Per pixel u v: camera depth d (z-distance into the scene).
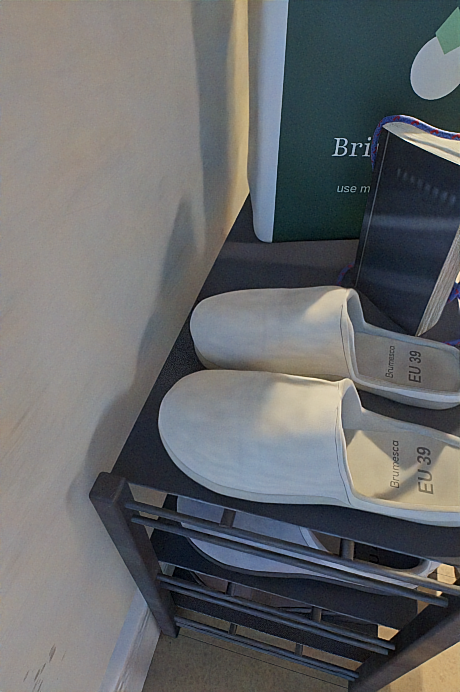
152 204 0.411
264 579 0.468
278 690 0.618
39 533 0.322
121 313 0.389
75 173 0.287
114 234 0.352
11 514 0.285
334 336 0.376
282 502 0.335
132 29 0.323
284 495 0.328
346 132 0.482
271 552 0.349
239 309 0.407
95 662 0.478
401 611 0.444
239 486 0.328
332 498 0.326
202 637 0.664
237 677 0.629
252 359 0.397
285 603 0.585
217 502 0.341
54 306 0.291
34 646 0.344
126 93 0.331
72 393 0.332
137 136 0.360
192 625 0.606
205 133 0.520
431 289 0.413
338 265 0.549
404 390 0.385
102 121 0.307
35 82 0.238
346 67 0.439
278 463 0.305
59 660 0.391
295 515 0.332
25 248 0.254
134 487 0.499
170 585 0.500
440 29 0.409
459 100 0.452
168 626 0.610
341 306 0.376
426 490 0.325
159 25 0.363
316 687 0.619
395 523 0.326
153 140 0.390
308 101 0.461
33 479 0.302
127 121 0.340
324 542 0.480
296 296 0.408
